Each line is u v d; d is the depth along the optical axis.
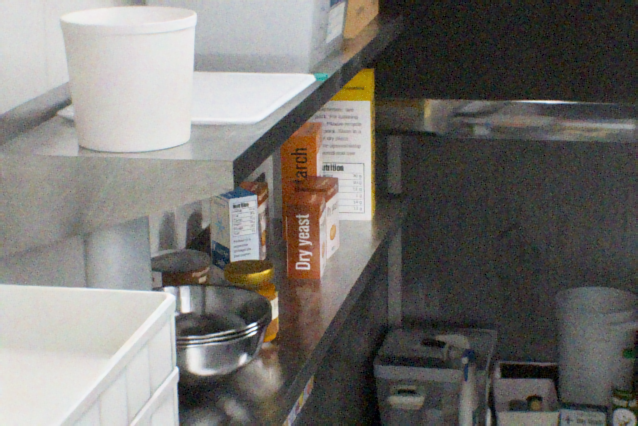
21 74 1.913
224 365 2.031
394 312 4.769
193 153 1.790
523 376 4.709
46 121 1.982
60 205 1.808
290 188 2.757
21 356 1.580
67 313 1.568
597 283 4.640
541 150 4.572
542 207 4.615
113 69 1.766
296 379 2.119
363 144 2.863
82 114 1.808
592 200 4.579
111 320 1.561
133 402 1.419
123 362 1.380
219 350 2.014
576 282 4.652
